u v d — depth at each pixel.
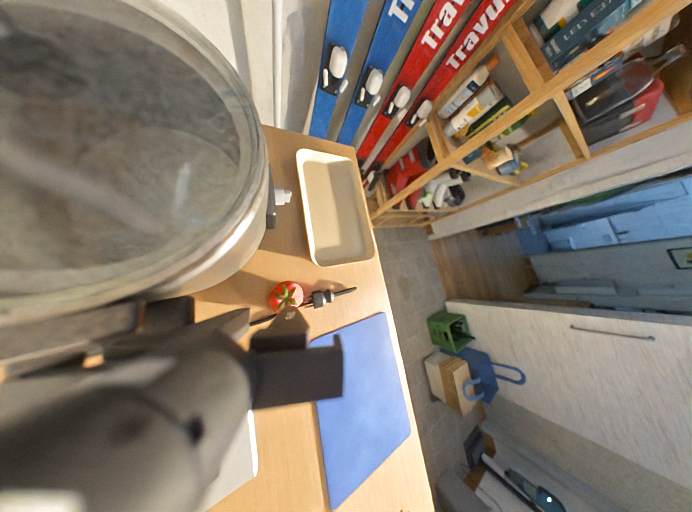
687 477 0.728
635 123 0.668
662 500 0.857
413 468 0.314
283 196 0.251
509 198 1.271
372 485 0.274
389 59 0.459
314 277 0.316
